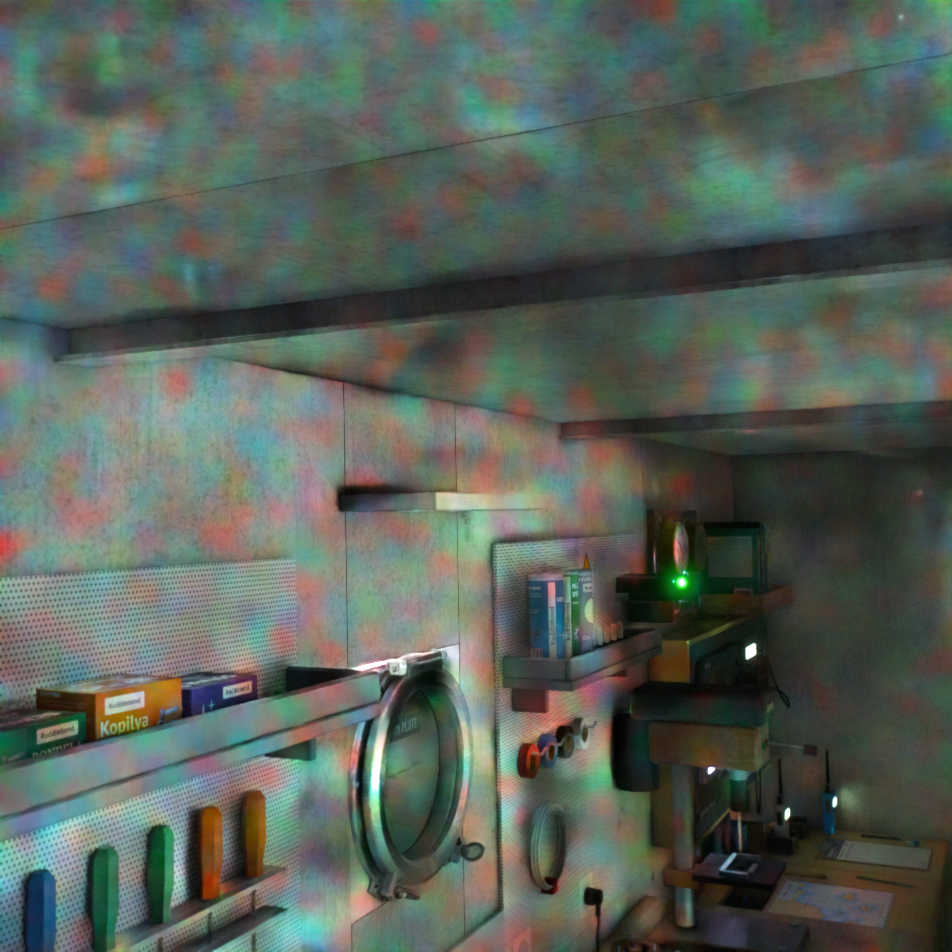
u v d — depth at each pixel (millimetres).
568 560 2374
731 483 3859
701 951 2406
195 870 1267
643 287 868
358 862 1601
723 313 1112
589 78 508
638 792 2758
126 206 698
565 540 2362
